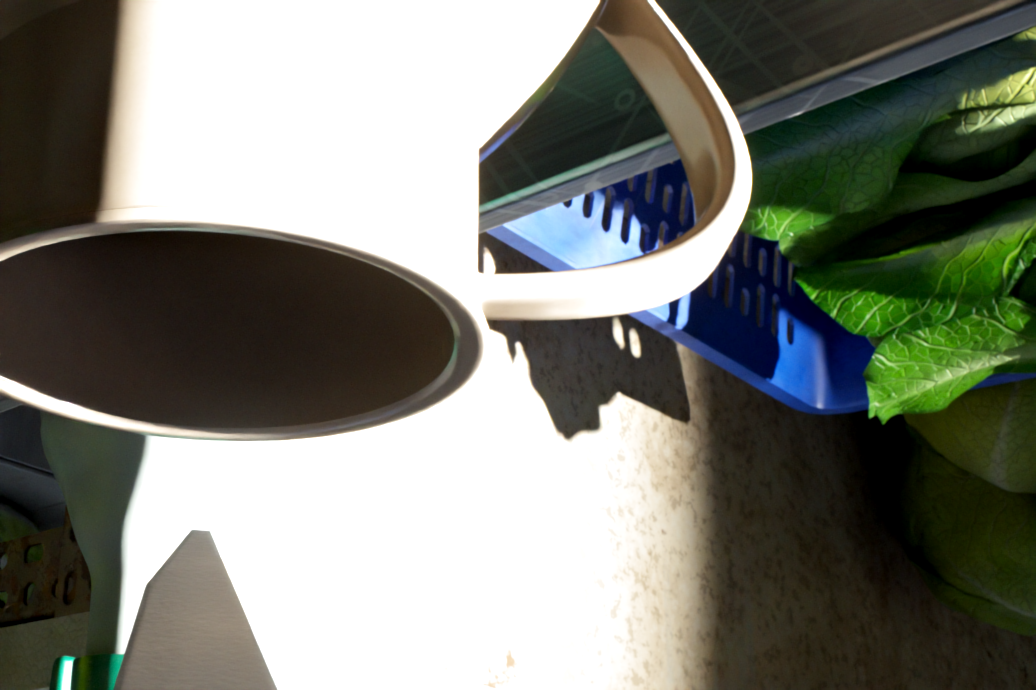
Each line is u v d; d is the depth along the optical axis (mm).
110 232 207
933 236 672
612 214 700
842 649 929
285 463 657
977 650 1042
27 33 228
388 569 684
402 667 667
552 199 423
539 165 422
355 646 660
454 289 216
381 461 698
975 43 344
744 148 236
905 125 634
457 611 709
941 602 969
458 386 249
